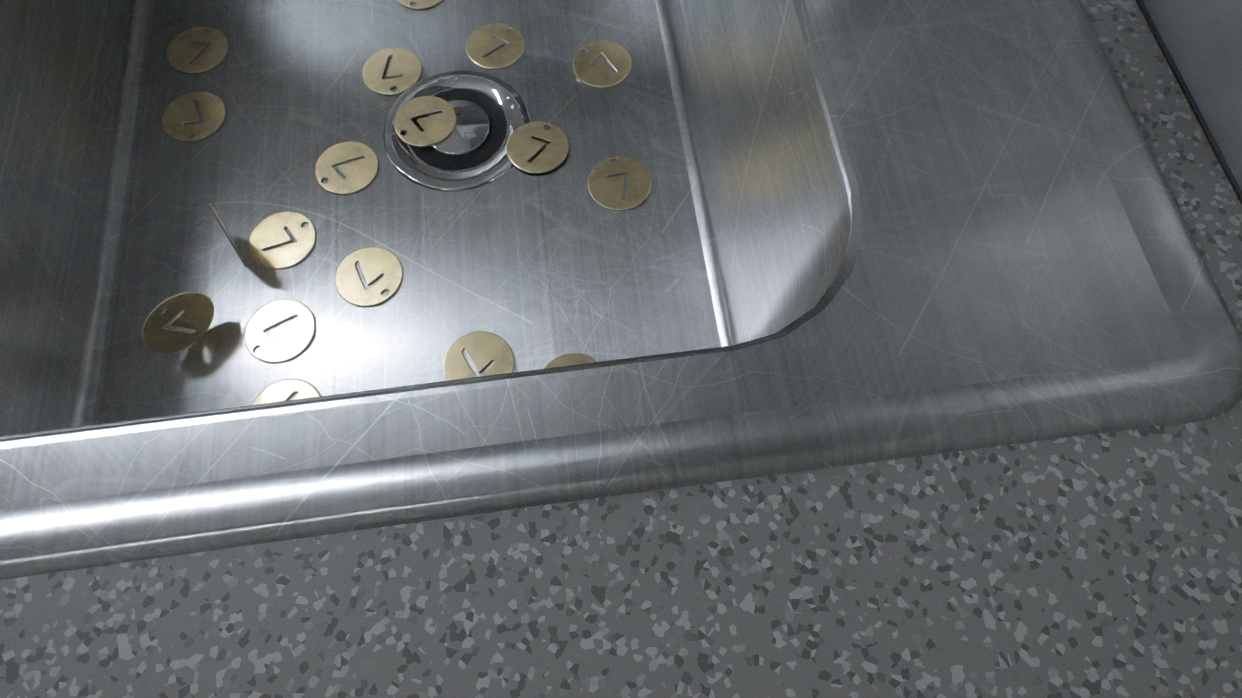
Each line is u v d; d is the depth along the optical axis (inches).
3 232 14.05
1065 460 7.98
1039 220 8.99
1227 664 7.23
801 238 11.03
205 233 16.80
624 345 15.73
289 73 18.52
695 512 7.79
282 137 17.79
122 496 7.78
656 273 16.37
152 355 15.69
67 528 7.61
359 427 8.06
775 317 12.47
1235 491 7.85
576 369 8.34
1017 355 8.34
